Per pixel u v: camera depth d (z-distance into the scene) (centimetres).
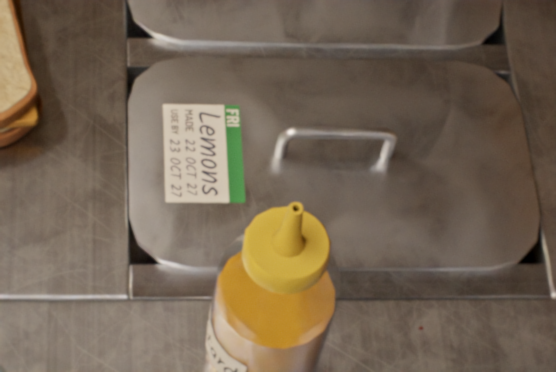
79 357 89.1
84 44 101.4
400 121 99.7
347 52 103.6
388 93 100.8
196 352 90.1
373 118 99.6
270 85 100.2
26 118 95.4
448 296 94.1
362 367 90.8
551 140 101.5
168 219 93.9
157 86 99.4
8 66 95.9
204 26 102.6
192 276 92.8
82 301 91.1
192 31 102.3
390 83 101.5
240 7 103.5
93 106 98.8
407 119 99.8
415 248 94.9
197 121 97.8
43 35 101.4
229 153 96.7
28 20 102.0
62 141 97.1
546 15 107.4
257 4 103.7
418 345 92.0
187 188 95.0
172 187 94.9
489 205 96.9
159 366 89.3
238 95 99.4
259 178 96.0
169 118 97.7
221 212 94.4
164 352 89.9
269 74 100.9
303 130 94.9
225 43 102.5
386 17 104.6
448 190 97.2
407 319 92.9
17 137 96.3
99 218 94.3
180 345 90.2
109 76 100.2
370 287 93.8
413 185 97.1
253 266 74.3
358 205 95.8
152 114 98.1
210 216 94.1
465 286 94.6
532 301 94.6
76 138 97.3
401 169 97.6
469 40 104.7
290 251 74.3
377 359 91.2
